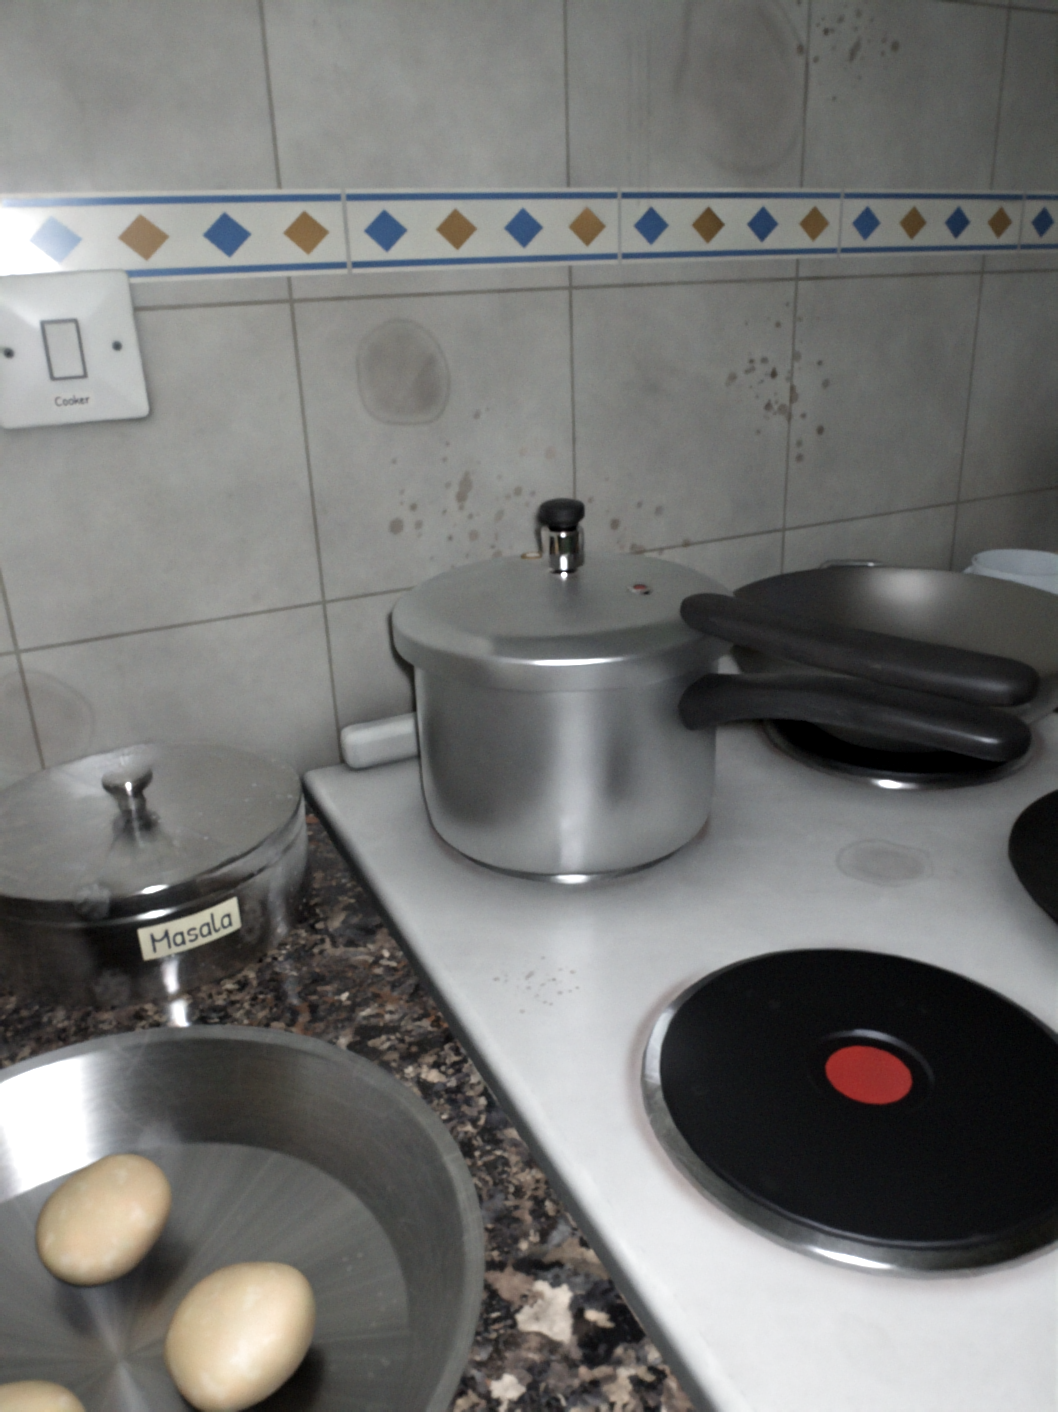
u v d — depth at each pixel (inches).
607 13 27.83
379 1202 16.05
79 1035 20.30
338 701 30.98
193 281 25.68
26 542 25.97
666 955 21.86
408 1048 19.72
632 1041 19.48
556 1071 18.82
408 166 26.96
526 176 28.34
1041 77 34.54
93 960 20.57
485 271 28.71
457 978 21.37
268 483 28.06
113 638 27.63
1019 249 36.49
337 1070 17.08
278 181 25.76
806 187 32.10
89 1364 13.92
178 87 24.19
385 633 30.92
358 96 25.91
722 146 30.49
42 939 20.46
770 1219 15.52
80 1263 14.39
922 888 23.84
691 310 31.79
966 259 35.63
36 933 20.43
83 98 23.46
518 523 31.62
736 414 33.68
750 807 27.61
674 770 23.87
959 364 37.00
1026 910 22.90
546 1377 13.74
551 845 23.68
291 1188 16.61
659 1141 17.19
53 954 20.56
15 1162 16.68
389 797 28.76
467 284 28.62
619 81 28.57
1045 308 37.90
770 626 21.74
